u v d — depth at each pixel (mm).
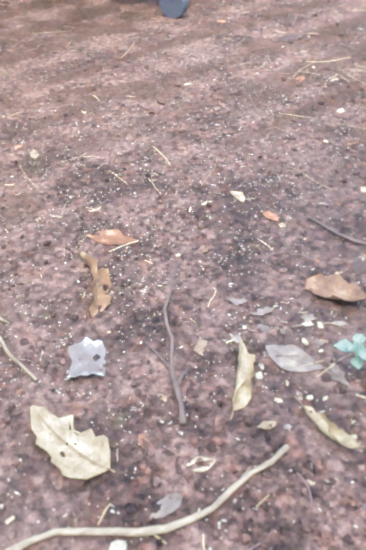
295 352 826
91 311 899
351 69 1448
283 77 1438
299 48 1551
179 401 771
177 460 717
